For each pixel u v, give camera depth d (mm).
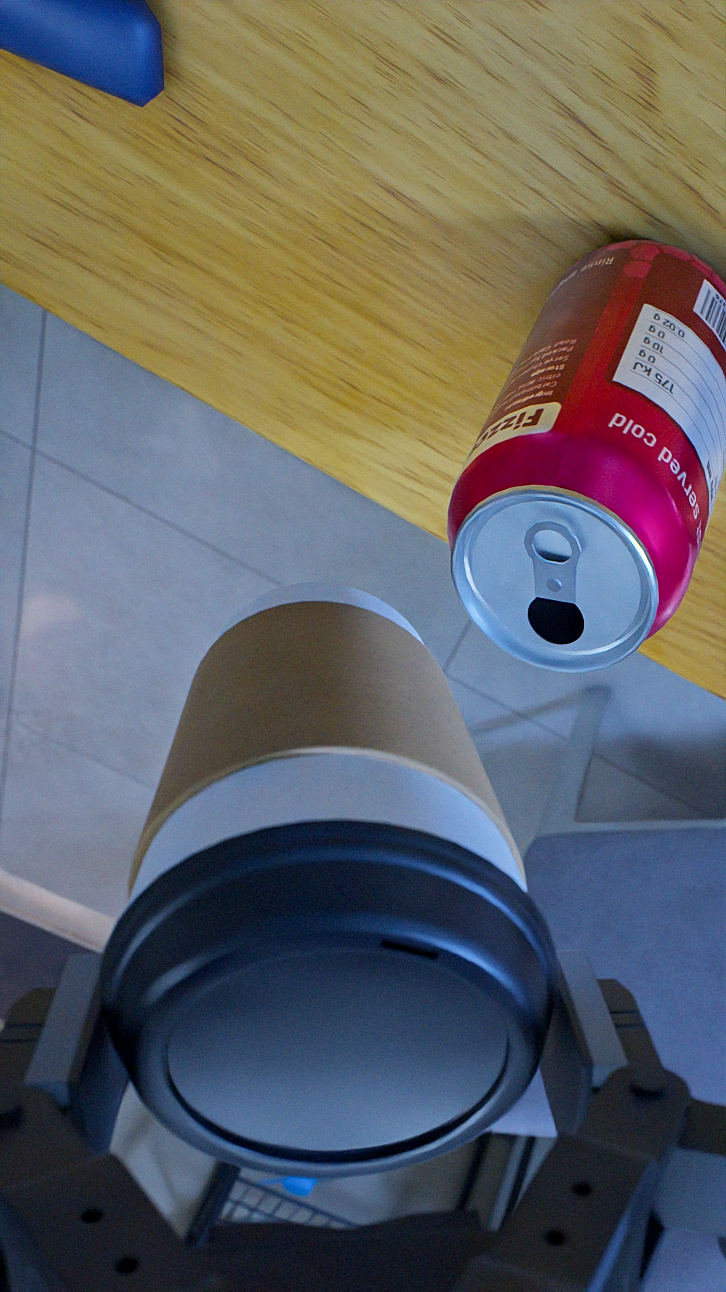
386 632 222
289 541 1704
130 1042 168
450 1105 191
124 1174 140
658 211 358
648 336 326
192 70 360
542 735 1879
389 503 457
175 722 2063
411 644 226
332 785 174
